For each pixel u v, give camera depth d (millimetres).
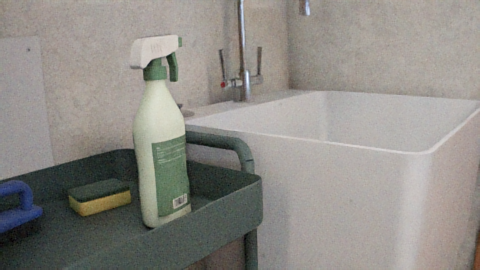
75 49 784
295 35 1284
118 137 882
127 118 895
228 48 1108
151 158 576
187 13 989
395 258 569
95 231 598
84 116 816
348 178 592
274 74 1271
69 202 719
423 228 562
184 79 1005
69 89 785
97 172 791
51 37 743
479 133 843
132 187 790
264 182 705
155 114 572
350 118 1165
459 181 729
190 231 492
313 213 650
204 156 792
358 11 1128
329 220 633
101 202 670
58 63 761
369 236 590
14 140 706
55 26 746
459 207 786
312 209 650
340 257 634
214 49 1070
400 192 542
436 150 540
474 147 813
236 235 562
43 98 741
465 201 839
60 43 758
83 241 565
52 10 737
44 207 697
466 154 743
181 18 977
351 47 1165
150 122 568
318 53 1242
